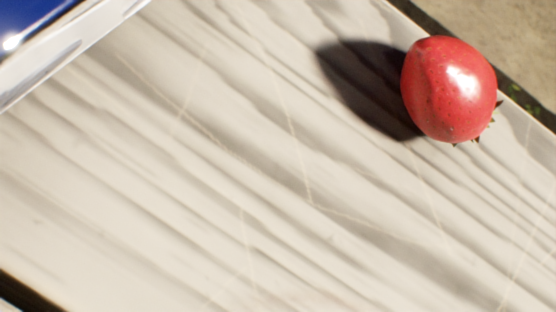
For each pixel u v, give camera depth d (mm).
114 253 235
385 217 270
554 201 297
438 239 276
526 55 1493
